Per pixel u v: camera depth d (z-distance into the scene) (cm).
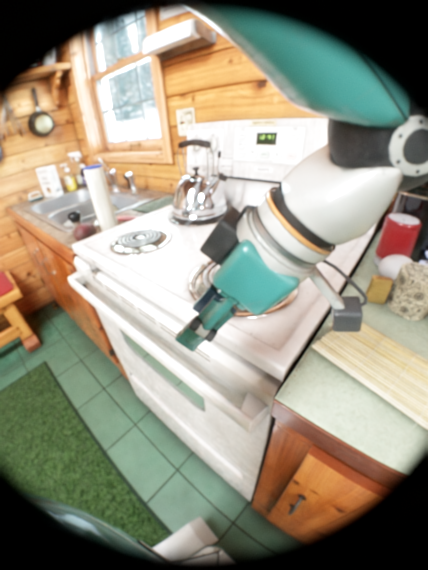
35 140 158.7
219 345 44.5
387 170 10.5
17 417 121.2
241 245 16.3
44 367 150.3
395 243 50.0
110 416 122.2
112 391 134.5
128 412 123.7
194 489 92.9
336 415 29.3
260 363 37.5
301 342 38.1
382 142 10.0
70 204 167.7
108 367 148.6
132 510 86.4
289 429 38.6
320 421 29.0
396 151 9.9
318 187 12.9
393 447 24.7
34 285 194.2
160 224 87.7
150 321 57.3
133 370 100.3
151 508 87.5
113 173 144.1
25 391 135.4
